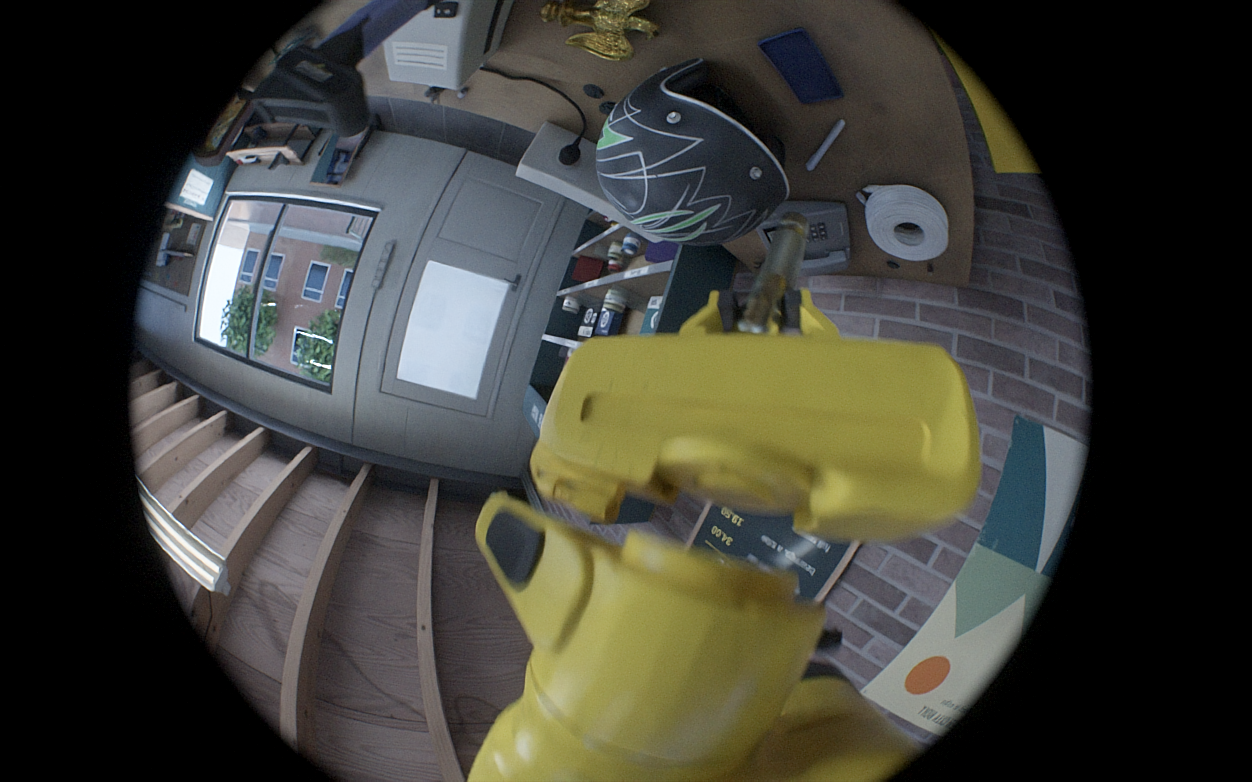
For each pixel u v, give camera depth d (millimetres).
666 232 304
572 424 125
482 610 1127
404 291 1678
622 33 138
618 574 55
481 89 275
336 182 1006
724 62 165
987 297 172
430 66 130
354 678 324
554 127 388
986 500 140
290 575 518
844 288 543
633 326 1395
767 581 51
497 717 514
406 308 1719
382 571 1011
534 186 1910
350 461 1603
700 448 78
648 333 1138
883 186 217
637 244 1245
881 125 122
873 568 331
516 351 2215
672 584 51
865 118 131
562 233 2134
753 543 606
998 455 138
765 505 86
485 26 102
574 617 53
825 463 66
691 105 163
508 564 78
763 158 180
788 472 65
